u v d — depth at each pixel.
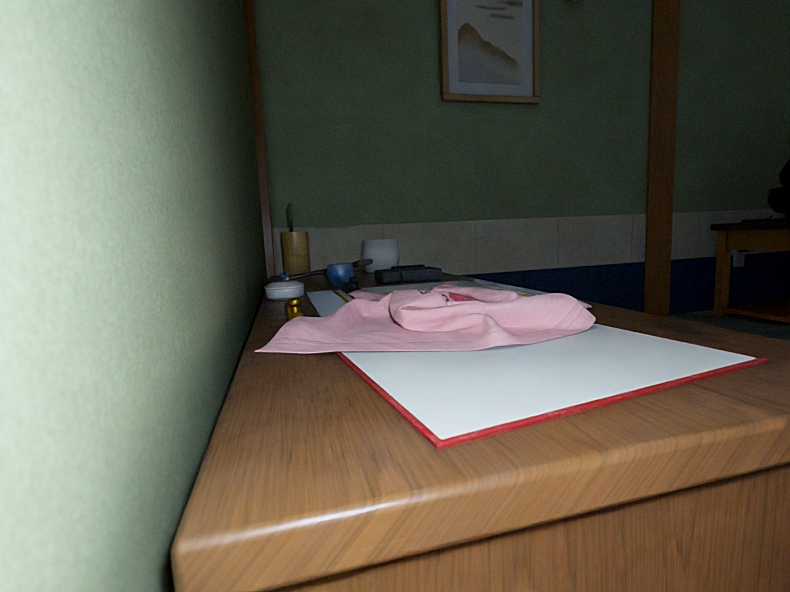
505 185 1.838
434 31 1.684
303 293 0.813
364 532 0.174
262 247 1.428
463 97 1.720
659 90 1.972
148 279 0.225
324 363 0.374
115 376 0.174
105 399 0.163
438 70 1.706
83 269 0.154
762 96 2.148
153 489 0.207
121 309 0.186
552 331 0.429
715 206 2.150
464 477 0.190
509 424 0.234
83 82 0.166
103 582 0.150
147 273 0.224
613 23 1.885
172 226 0.283
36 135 0.130
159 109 0.274
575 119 1.890
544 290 1.947
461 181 1.784
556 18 1.812
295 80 1.572
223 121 0.614
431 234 1.775
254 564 0.164
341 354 0.390
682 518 0.256
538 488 0.194
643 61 1.946
